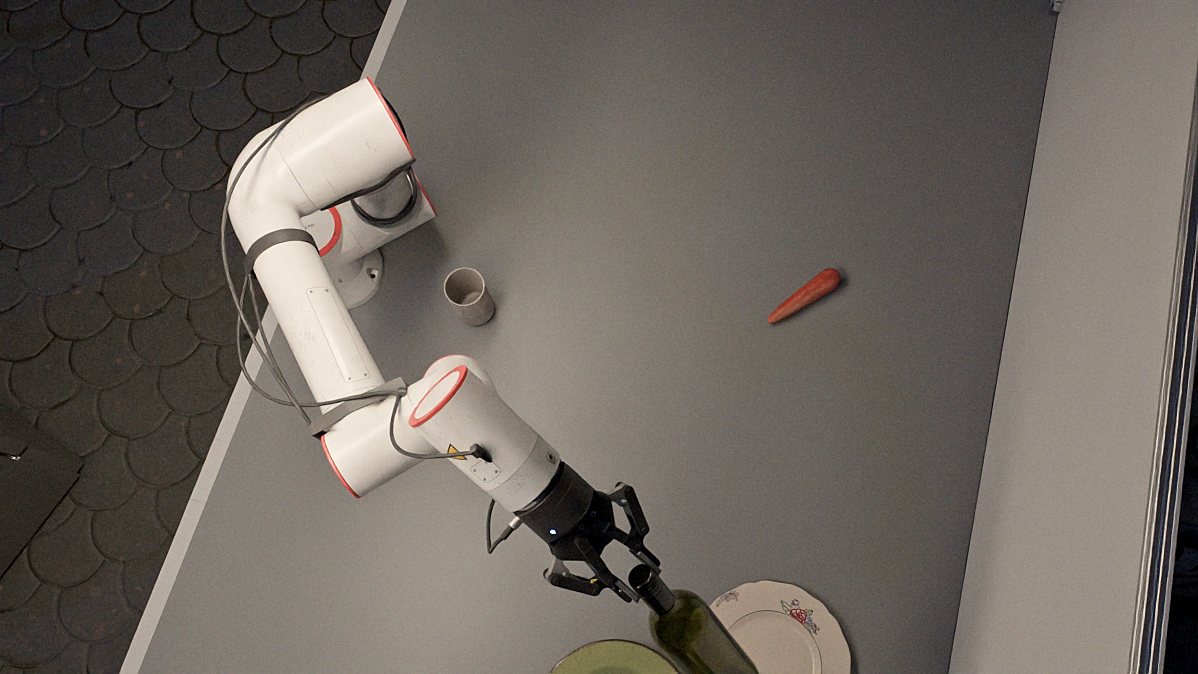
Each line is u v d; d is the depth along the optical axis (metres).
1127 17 1.478
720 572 1.559
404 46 1.858
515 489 0.901
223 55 2.796
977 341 1.669
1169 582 0.952
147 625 1.548
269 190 1.106
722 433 1.626
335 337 1.019
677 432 1.628
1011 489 1.444
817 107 1.808
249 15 2.834
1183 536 1.686
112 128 2.729
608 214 1.748
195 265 2.602
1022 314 1.605
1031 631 1.240
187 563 1.573
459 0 1.887
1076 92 1.628
